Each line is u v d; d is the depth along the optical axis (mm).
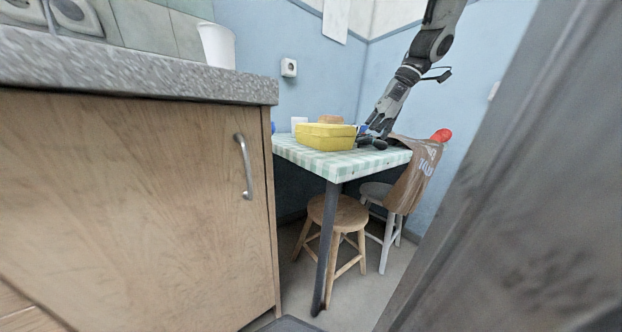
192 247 290
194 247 292
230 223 320
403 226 991
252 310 481
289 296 704
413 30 819
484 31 621
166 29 502
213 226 300
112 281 232
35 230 170
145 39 483
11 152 144
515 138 52
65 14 359
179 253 279
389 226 771
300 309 656
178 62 165
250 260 394
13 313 183
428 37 306
